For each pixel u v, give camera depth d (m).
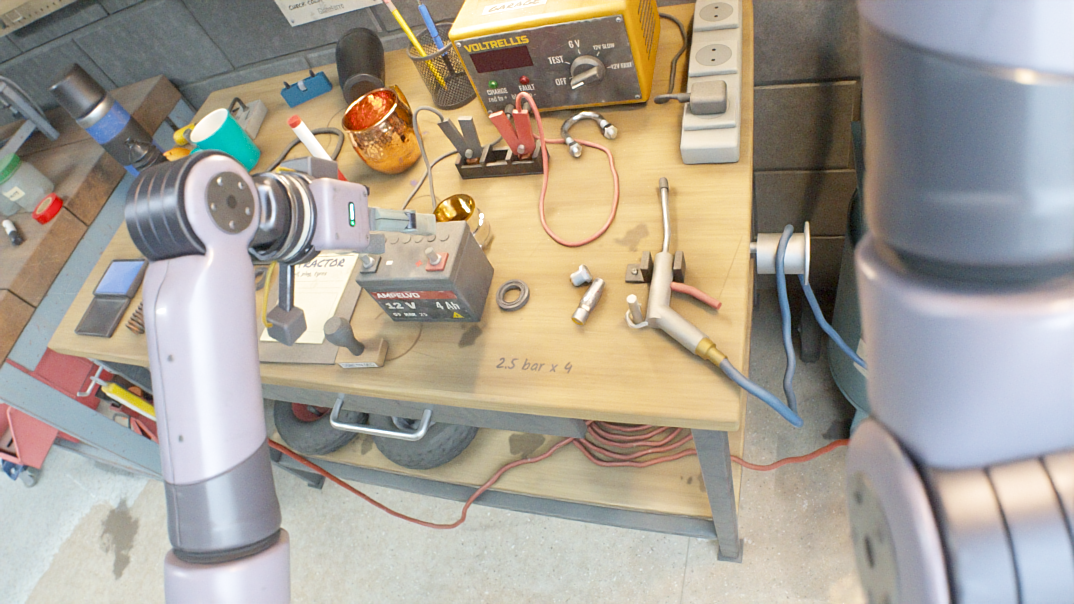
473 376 0.618
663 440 1.103
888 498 0.168
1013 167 0.122
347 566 1.386
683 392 0.536
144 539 1.622
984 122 0.123
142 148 0.818
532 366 0.601
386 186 0.837
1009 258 0.130
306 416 1.349
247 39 1.115
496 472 1.172
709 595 1.113
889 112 0.143
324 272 0.772
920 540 0.151
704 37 0.752
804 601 1.050
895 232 0.153
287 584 0.361
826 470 1.166
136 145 0.812
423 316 0.665
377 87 0.929
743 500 1.191
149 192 0.332
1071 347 0.127
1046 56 0.111
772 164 1.098
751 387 0.501
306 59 1.138
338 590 1.358
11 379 0.944
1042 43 0.110
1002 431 0.143
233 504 0.337
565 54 0.707
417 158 0.837
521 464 1.178
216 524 0.330
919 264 0.152
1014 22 0.111
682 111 0.731
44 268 0.997
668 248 0.612
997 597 0.138
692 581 1.138
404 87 0.970
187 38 1.140
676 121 0.725
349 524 1.447
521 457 1.186
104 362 0.994
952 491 0.150
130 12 1.110
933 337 0.146
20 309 0.957
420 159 0.846
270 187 0.382
